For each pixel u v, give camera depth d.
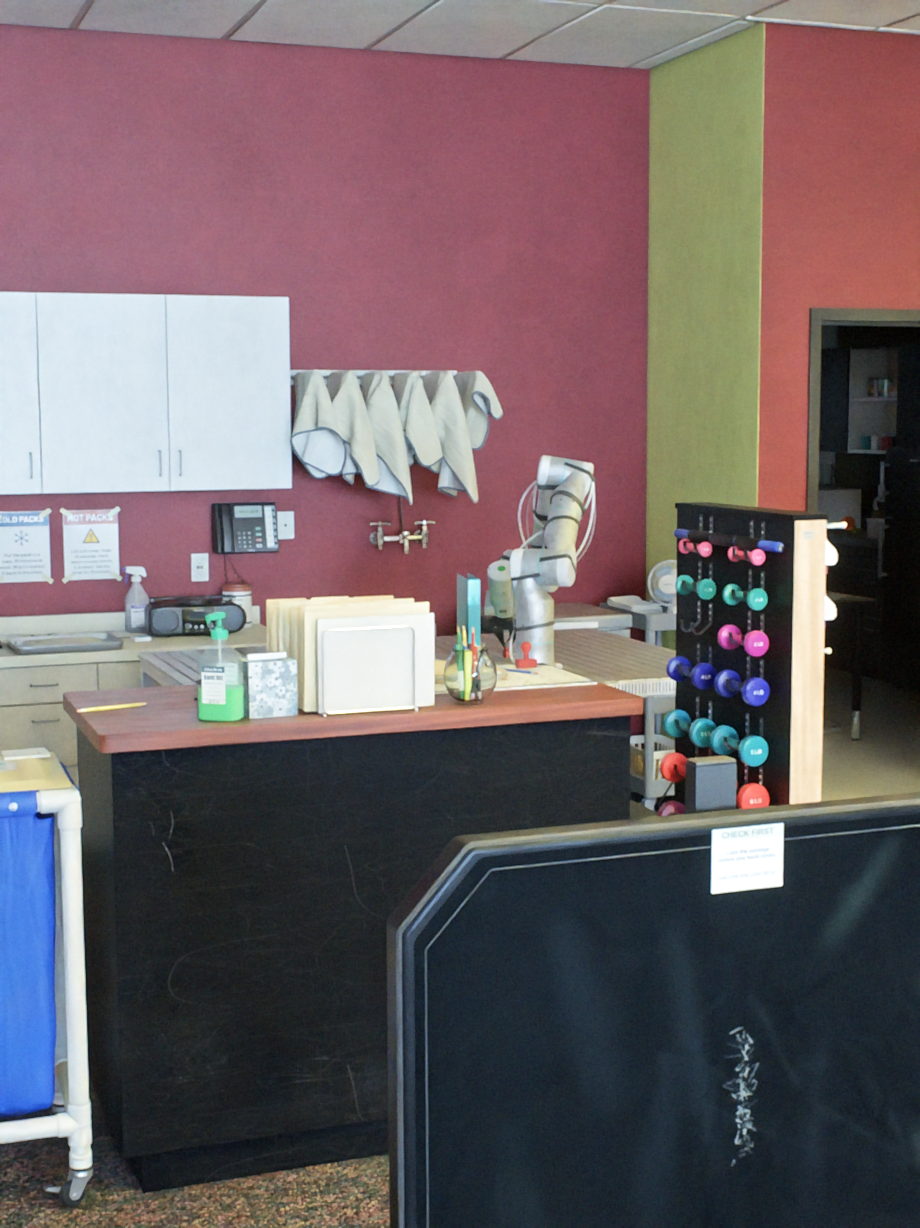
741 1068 1.867
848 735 9.352
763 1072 1.877
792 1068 1.890
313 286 7.320
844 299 7.075
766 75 6.842
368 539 7.527
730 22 6.818
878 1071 1.930
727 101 7.110
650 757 7.357
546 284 7.685
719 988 1.846
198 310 6.834
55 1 6.385
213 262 7.163
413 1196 1.748
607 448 7.875
